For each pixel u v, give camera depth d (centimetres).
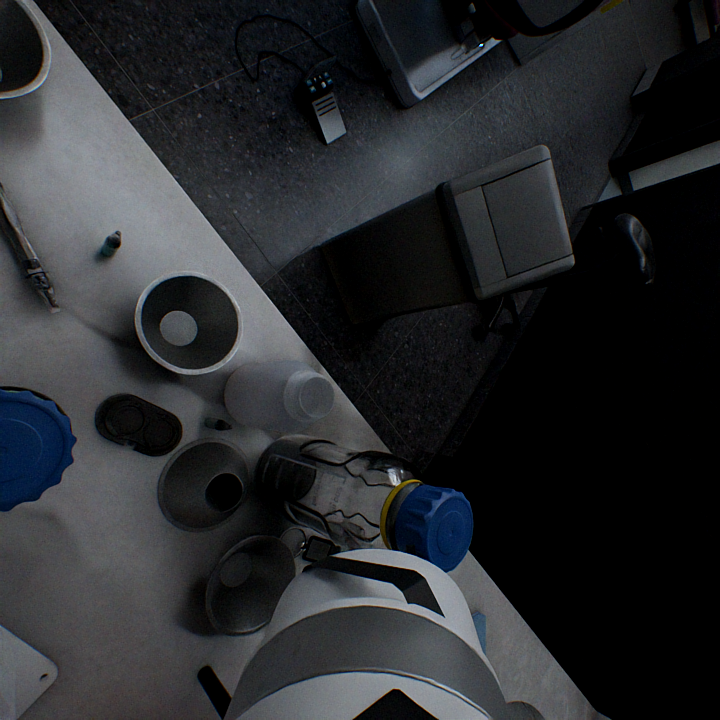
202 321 36.9
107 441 32.4
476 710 8.6
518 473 153.9
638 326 193.7
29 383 29.3
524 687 72.0
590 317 218.7
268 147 147.5
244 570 39.4
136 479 33.6
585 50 344.4
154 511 34.4
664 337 179.7
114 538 32.5
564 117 312.7
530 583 121.4
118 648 32.4
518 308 258.4
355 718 7.5
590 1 114.3
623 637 99.7
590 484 134.5
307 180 158.0
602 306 220.1
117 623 32.5
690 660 90.2
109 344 32.7
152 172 35.1
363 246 143.5
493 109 246.9
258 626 36.0
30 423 18.4
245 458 39.7
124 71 117.8
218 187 135.1
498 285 118.4
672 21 549.0
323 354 160.7
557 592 115.4
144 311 31.2
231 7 139.6
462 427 207.3
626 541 115.5
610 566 113.0
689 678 88.1
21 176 29.3
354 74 174.3
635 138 382.4
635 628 99.7
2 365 28.4
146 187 34.7
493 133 246.0
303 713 7.9
